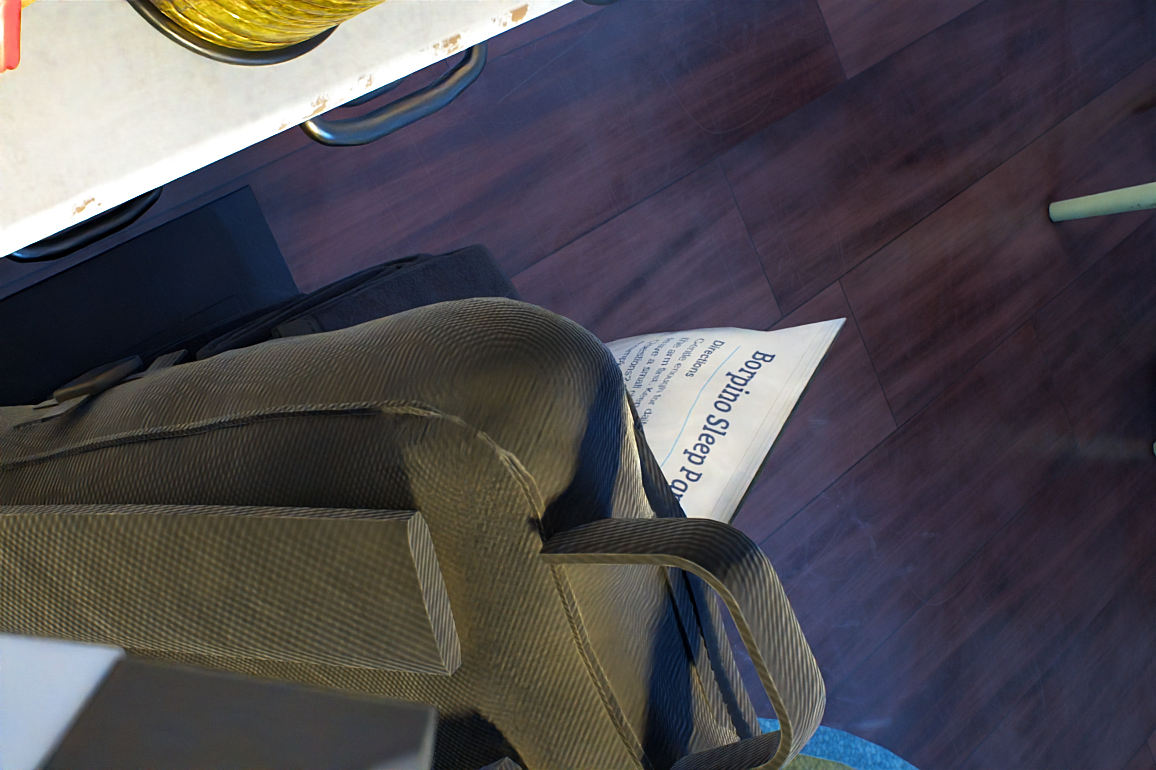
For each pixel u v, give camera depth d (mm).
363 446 581
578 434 552
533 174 1717
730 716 604
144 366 938
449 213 1643
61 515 627
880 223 2066
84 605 640
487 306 573
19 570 653
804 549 1916
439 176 1640
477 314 570
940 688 2044
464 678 585
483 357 554
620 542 537
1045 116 2319
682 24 1880
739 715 606
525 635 571
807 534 1922
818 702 539
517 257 1692
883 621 1990
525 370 549
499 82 1701
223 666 659
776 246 1940
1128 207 2230
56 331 986
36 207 394
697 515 748
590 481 553
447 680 590
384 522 552
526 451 547
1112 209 2243
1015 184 2257
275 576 582
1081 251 2341
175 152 419
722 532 530
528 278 1698
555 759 582
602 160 1780
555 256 1724
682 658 590
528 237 1704
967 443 2130
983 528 2132
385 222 1593
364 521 556
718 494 753
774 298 1929
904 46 2134
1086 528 2277
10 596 665
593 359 559
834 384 1979
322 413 586
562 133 1748
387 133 650
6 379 964
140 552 610
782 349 804
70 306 994
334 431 586
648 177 1821
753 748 555
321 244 1545
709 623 595
